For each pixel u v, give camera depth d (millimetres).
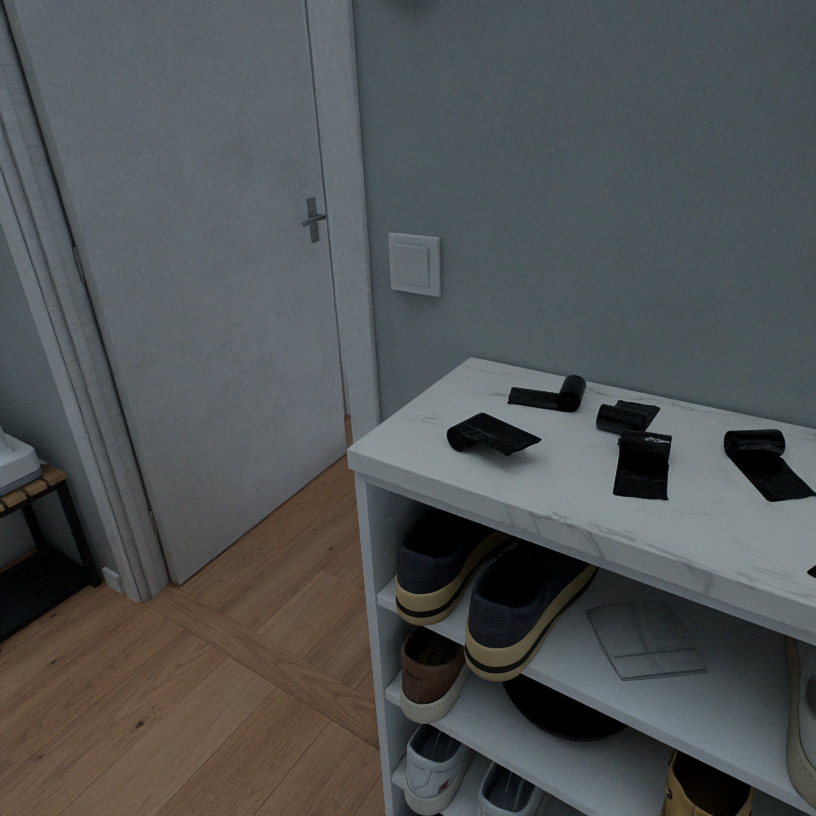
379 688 832
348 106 806
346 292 938
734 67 579
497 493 579
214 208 1799
